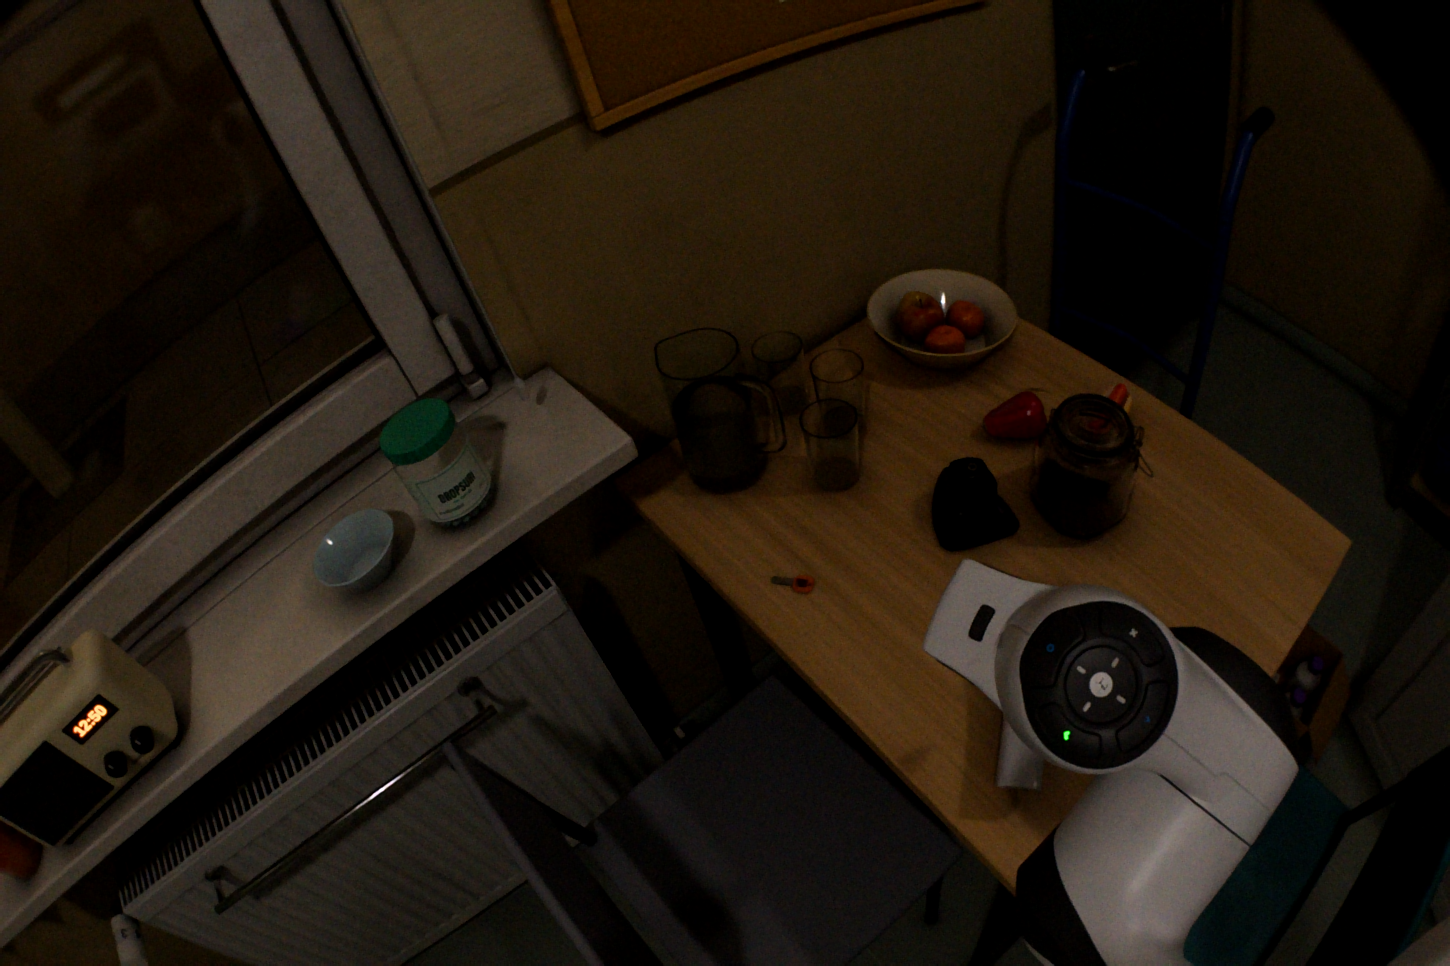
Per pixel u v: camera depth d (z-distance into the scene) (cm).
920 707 77.8
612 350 96.2
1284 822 80.5
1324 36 105.1
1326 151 130.3
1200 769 27.6
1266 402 174.9
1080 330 161.9
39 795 60.5
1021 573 83.5
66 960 96.8
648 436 108.6
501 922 150.2
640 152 80.2
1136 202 97.8
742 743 111.8
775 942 93.8
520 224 78.3
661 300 95.5
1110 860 30.6
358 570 78.4
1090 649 28.5
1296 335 180.3
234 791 91.8
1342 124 119.4
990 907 128.2
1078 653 28.8
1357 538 143.2
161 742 68.6
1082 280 149.7
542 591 100.3
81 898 92.7
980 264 126.4
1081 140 120.3
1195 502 82.0
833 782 104.8
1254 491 80.3
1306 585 71.1
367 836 105.2
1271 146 146.9
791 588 90.4
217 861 89.9
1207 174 157.4
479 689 101.4
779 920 95.4
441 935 134.4
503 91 67.0
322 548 77.3
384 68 58.7
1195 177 154.3
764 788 106.9
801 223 99.5
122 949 82.0
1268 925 73.7
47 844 64.1
